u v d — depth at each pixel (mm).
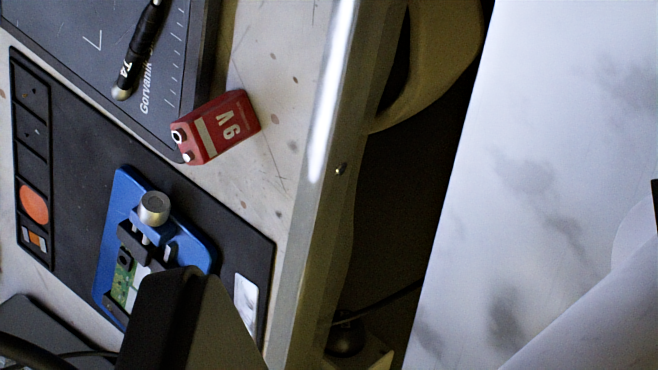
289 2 736
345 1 705
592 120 648
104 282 992
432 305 791
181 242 897
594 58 631
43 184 1006
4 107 999
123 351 139
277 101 781
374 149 1445
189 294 145
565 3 628
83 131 933
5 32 950
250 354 152
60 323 1098
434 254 770
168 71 811
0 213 1081
